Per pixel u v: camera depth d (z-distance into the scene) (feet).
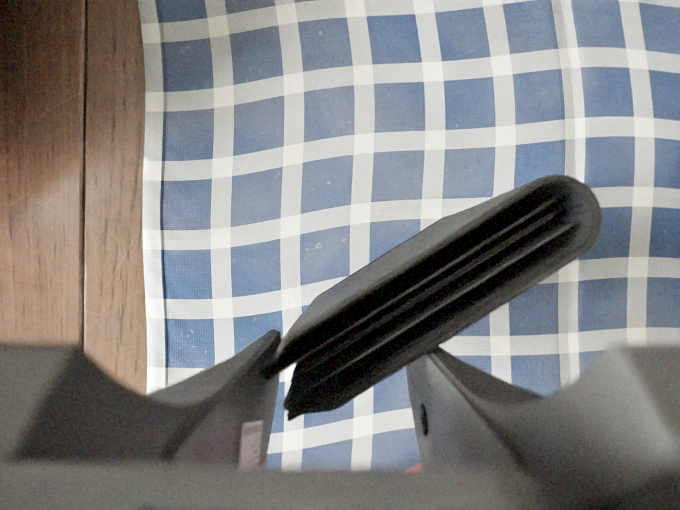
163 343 0.820
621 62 0.822
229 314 0.821
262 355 0.411
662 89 0.821
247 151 0.822
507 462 0.226
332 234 0.822
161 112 0.821
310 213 0.822
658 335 0.820
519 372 0.821
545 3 0.822
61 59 0.827
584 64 0.822
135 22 0.827
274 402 0.480
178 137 0.821
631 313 0.820
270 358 0.429
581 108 0.822
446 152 0.822
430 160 0.822
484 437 0.259
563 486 0.179
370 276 0.480
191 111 0.821
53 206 0.826
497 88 0.822
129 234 0.826
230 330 0.821
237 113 0.823
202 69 0.822
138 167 0.827
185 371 0.820
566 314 0.821
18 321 0.826
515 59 0.822
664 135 0.821
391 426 0.821
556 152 0.822
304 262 0.822
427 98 0.822
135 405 0.187
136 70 0.827
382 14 0.823
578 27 0.822
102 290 0.826
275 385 0.481
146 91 0.821
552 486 0.188
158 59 0.821
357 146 0.822
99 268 0.826
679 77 0.822
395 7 0.823
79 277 0.827
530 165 0.822
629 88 0.822
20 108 0.827
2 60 0.827
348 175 0.822
